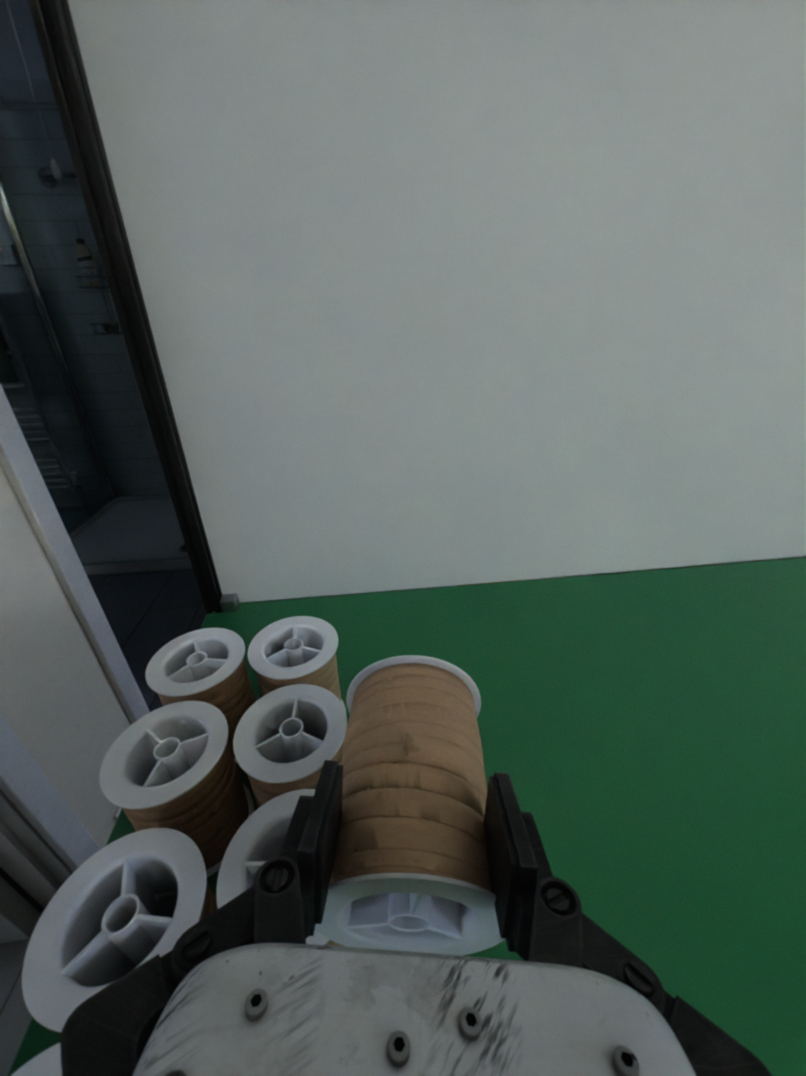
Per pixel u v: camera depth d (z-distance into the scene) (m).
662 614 0.532
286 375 0.427
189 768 0.278
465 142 0.354
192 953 0.096
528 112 0.349
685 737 0.376
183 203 0.349
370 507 0.513
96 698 0.874
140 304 0.374
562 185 0.378
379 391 0.447
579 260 0.410
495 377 0.456
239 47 0.308
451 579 0.585
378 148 0.348
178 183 0.342
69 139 0.307
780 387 0.506
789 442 0.547
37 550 0.738
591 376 0.469
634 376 0.476
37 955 0.176
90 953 0.180
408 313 0.414
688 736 0.377
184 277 0.375
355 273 0.391
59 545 0.775
